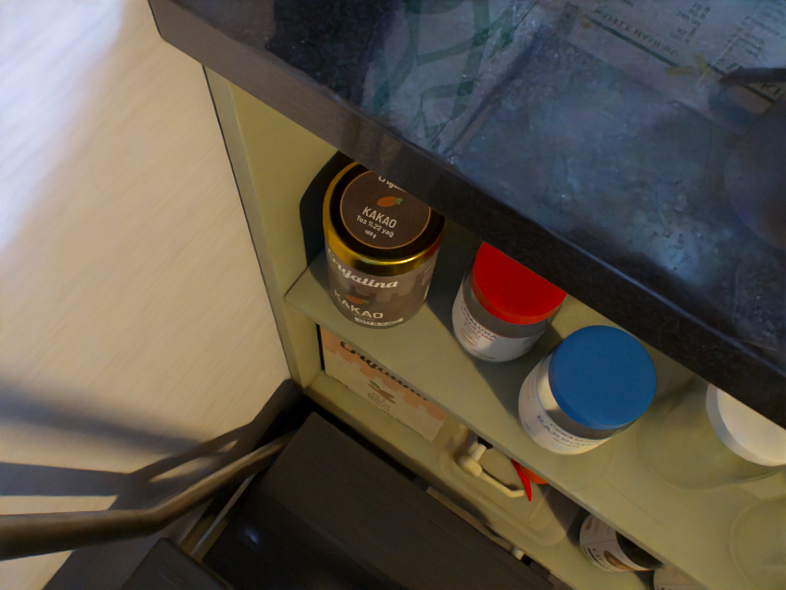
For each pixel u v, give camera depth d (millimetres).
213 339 667
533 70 309
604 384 542
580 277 294
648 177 291
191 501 689
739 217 285
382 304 630
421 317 695
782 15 325
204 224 519
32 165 334
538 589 842
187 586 613
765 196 289
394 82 305
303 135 525
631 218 283
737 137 299
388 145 305
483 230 312
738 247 280
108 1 317
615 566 878
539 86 306
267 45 311
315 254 714
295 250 655
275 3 320
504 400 666
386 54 311
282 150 508
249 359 799
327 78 305
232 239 576
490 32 317
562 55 313
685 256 277
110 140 373
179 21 331
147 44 355
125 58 347
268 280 675
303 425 908
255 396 911
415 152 296
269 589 835
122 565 831
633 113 302
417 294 639
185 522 970
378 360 678
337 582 840
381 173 328
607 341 555
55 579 669
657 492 638
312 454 894
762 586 611
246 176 495
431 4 322
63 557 655
